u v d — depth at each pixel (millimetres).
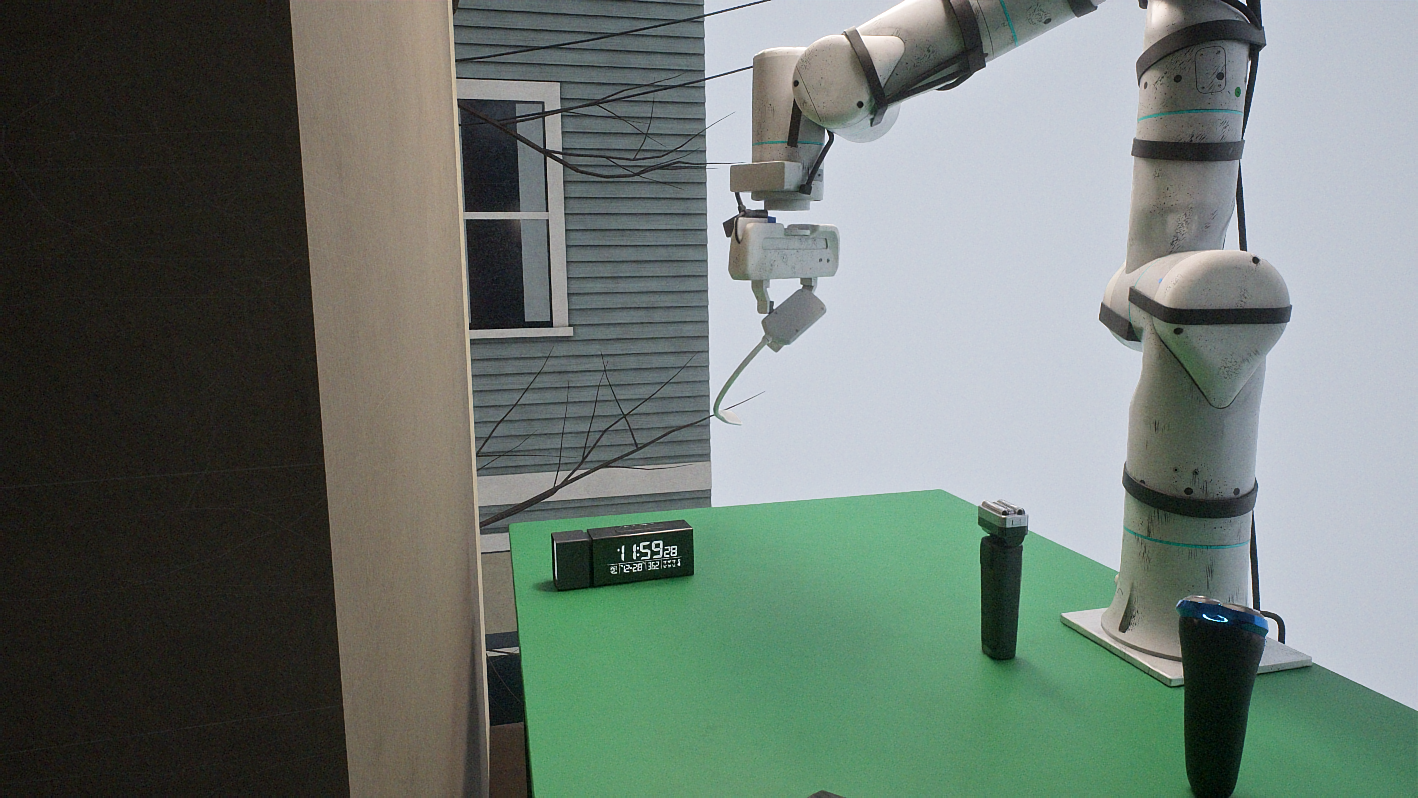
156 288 281
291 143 285
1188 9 927
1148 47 963
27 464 279
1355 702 851
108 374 281
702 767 755
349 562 338
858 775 740
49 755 291
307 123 298
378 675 398
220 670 301
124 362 281
